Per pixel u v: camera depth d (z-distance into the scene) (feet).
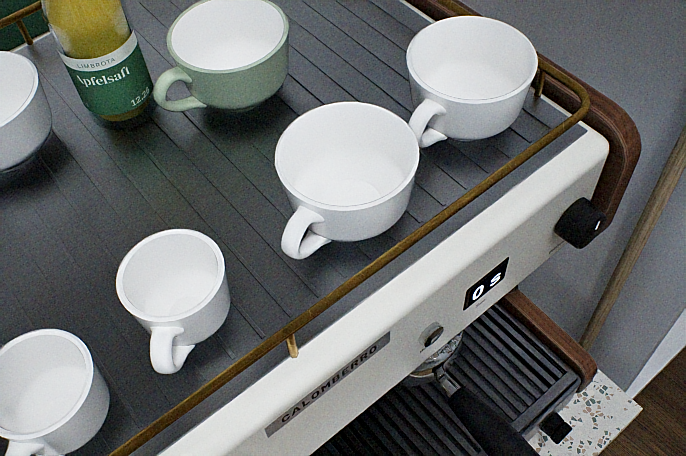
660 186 2.798
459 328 1.807
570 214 1.750
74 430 1.186
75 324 1.459
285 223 1.588
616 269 3.338
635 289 3.526
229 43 1.859
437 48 1.710
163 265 1.416
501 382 2.636
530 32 3.108
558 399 2.447
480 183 1.495
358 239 1.462
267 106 1.807
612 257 3.533
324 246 1.546
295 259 1.530
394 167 1.577
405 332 1.557
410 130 1.463
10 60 1.691
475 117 1.545
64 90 1.884
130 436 1.317
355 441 2.387
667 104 2.720
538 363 2.661
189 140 1.752
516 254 1.729
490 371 2.664
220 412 1.347
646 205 2.945
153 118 1.798
